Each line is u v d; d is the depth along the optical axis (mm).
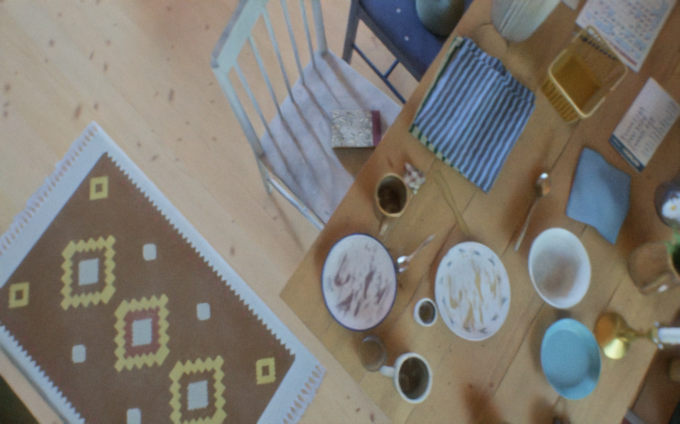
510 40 1111
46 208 1764
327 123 1369
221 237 1762
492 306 989
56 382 1650
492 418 955
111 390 1649
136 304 1705
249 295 1724
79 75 1870
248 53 1903
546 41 1115
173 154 1818
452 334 984
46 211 1762
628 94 1094
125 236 1750
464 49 1067
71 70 1873
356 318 977
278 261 1750
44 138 1819
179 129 1837
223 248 1754
